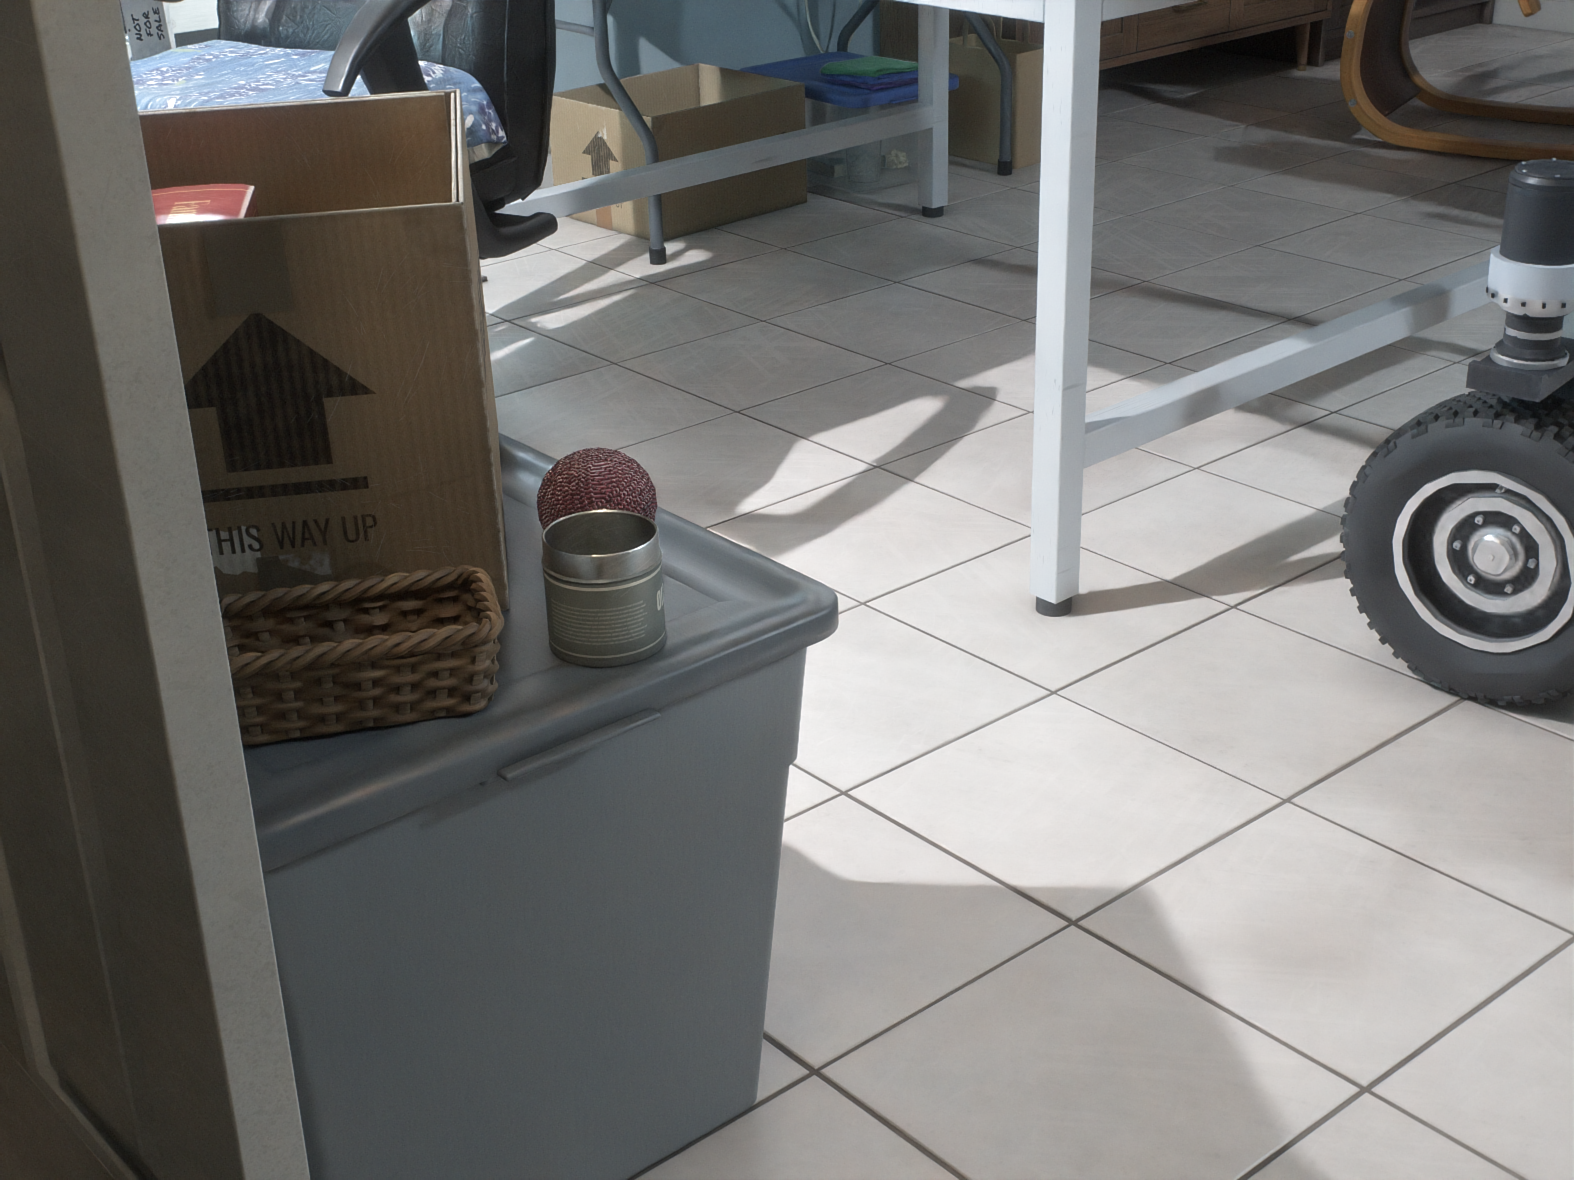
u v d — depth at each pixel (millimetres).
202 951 968
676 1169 1573
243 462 1361
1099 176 4296
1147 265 3704
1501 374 2035
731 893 1509
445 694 1293
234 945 977
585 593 1341
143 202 835
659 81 4216
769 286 3652
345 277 1319
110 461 867
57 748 1060
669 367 3268
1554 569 2109
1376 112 4442
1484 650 2166
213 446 1353
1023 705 2226
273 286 1314
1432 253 3720
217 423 1347
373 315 1331
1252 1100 1628
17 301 895
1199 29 4821
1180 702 2221
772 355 3308
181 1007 1019
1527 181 1976
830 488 2794
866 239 3911
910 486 2794
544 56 2521
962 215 4048
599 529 1405
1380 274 3619
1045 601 2414
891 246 3862
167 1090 1081
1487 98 4847
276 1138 1030
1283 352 2580
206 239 1295
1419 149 4422
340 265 1315
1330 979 1768
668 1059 1536
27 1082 1318
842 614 2440
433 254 1321
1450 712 2186
